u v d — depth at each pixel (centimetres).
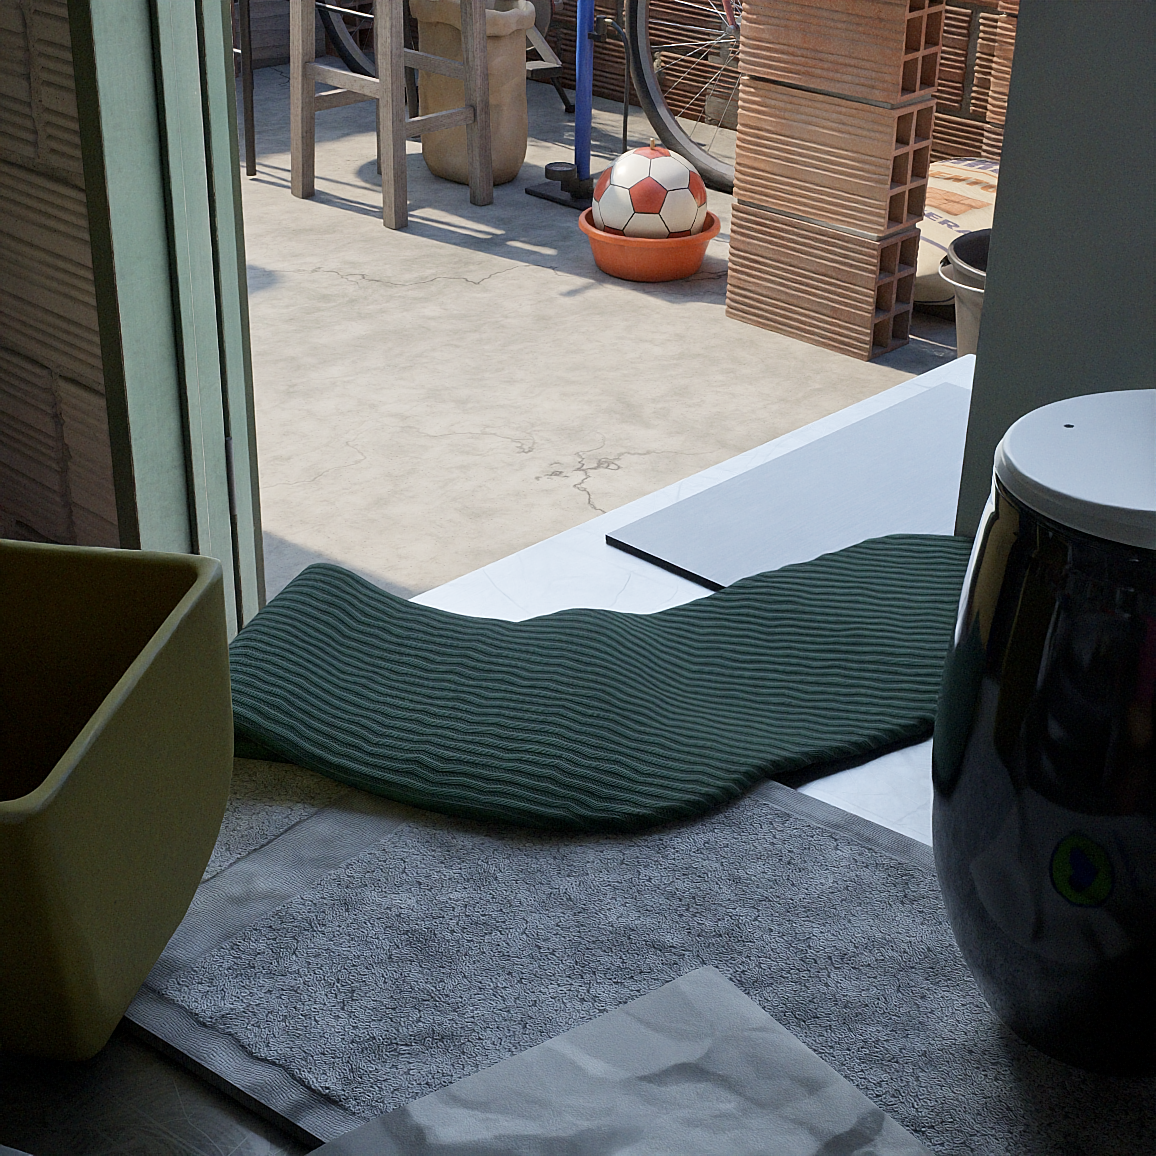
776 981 44.1
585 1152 39.0
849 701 55.2
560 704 52.8
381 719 52.2
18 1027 39.6
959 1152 39.4
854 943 45.4
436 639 56.2
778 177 317.7
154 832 39.8
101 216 190.3
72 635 43.1
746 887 47.2
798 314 324.1
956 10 396.3
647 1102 40.3
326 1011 42.8
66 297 200.4
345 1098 40.4
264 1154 39.5
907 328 322.8
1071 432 38.6
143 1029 42.3
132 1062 41.8
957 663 39.2
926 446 72.0
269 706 51.6
